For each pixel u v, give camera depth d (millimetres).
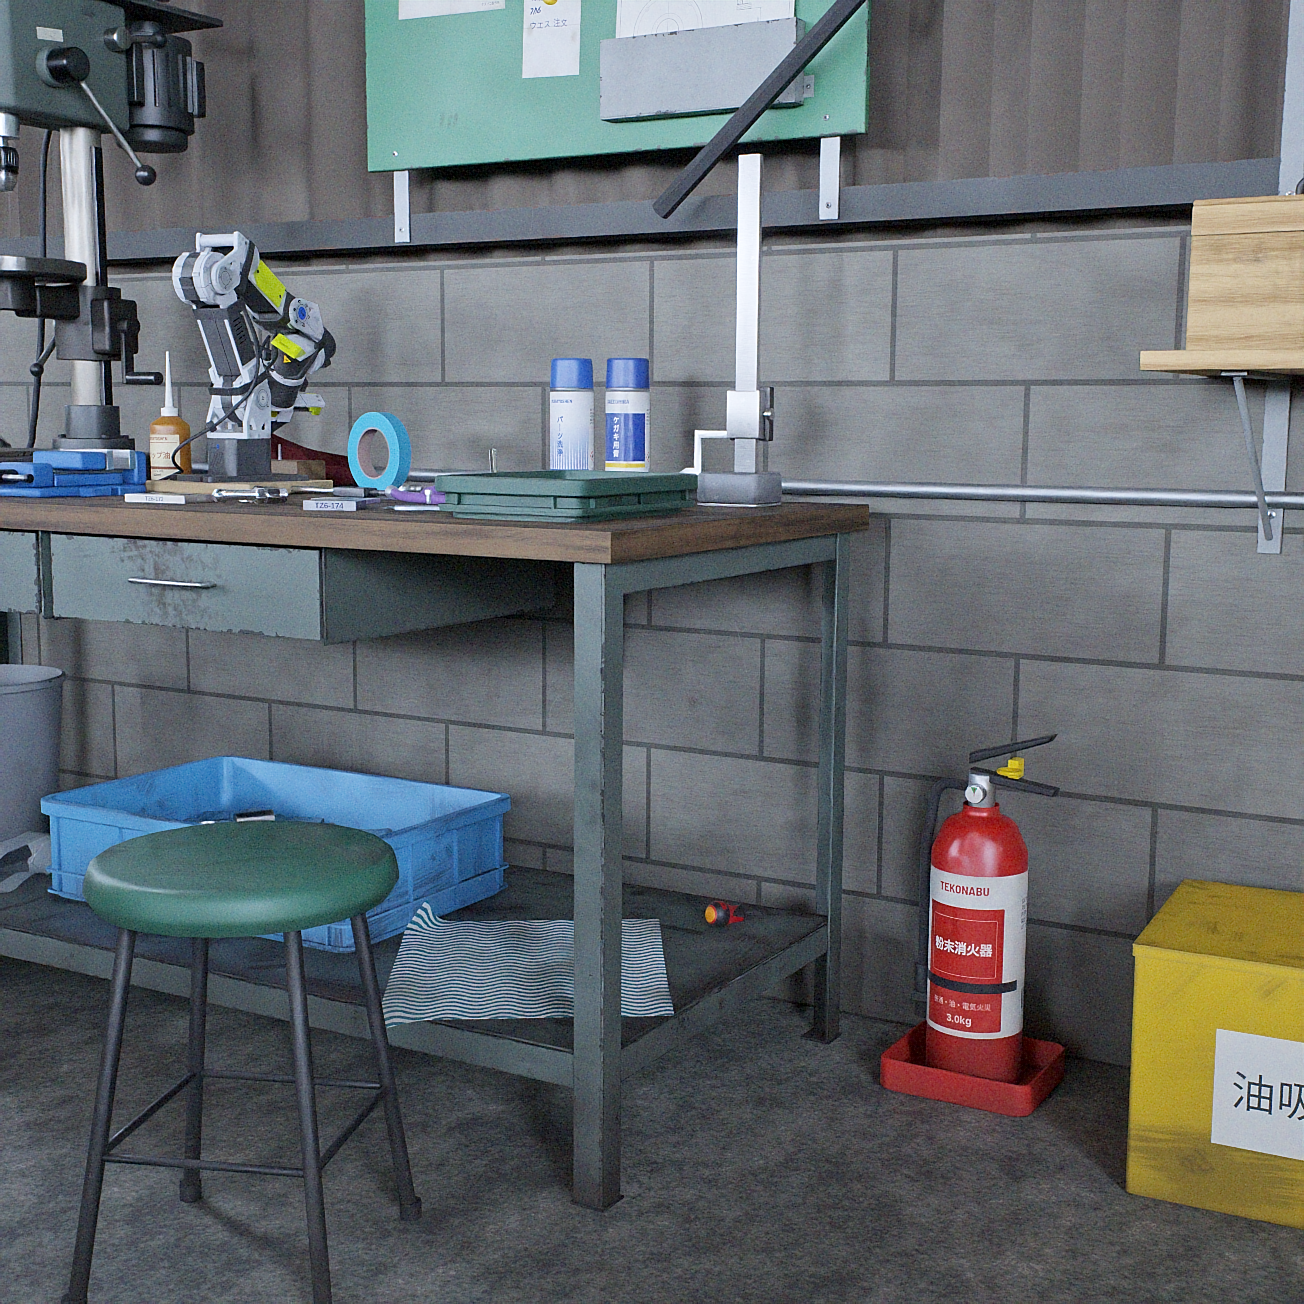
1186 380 2362
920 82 2623
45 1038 2611
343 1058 2534
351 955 2412
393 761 3137
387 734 3136
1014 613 2521
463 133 2897
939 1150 2233
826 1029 2603
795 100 2564
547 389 2878
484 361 2935
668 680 2827
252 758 2991
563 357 2855
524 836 3009
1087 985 2532
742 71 2598
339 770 2896
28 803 2976
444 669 3054
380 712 3139
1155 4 2422
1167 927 2141
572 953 2423
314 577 2163
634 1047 2099
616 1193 2080
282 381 2865
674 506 2238
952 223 2593
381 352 3042
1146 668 2434
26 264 2773
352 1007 2220
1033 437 2477
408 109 2947
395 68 2951
